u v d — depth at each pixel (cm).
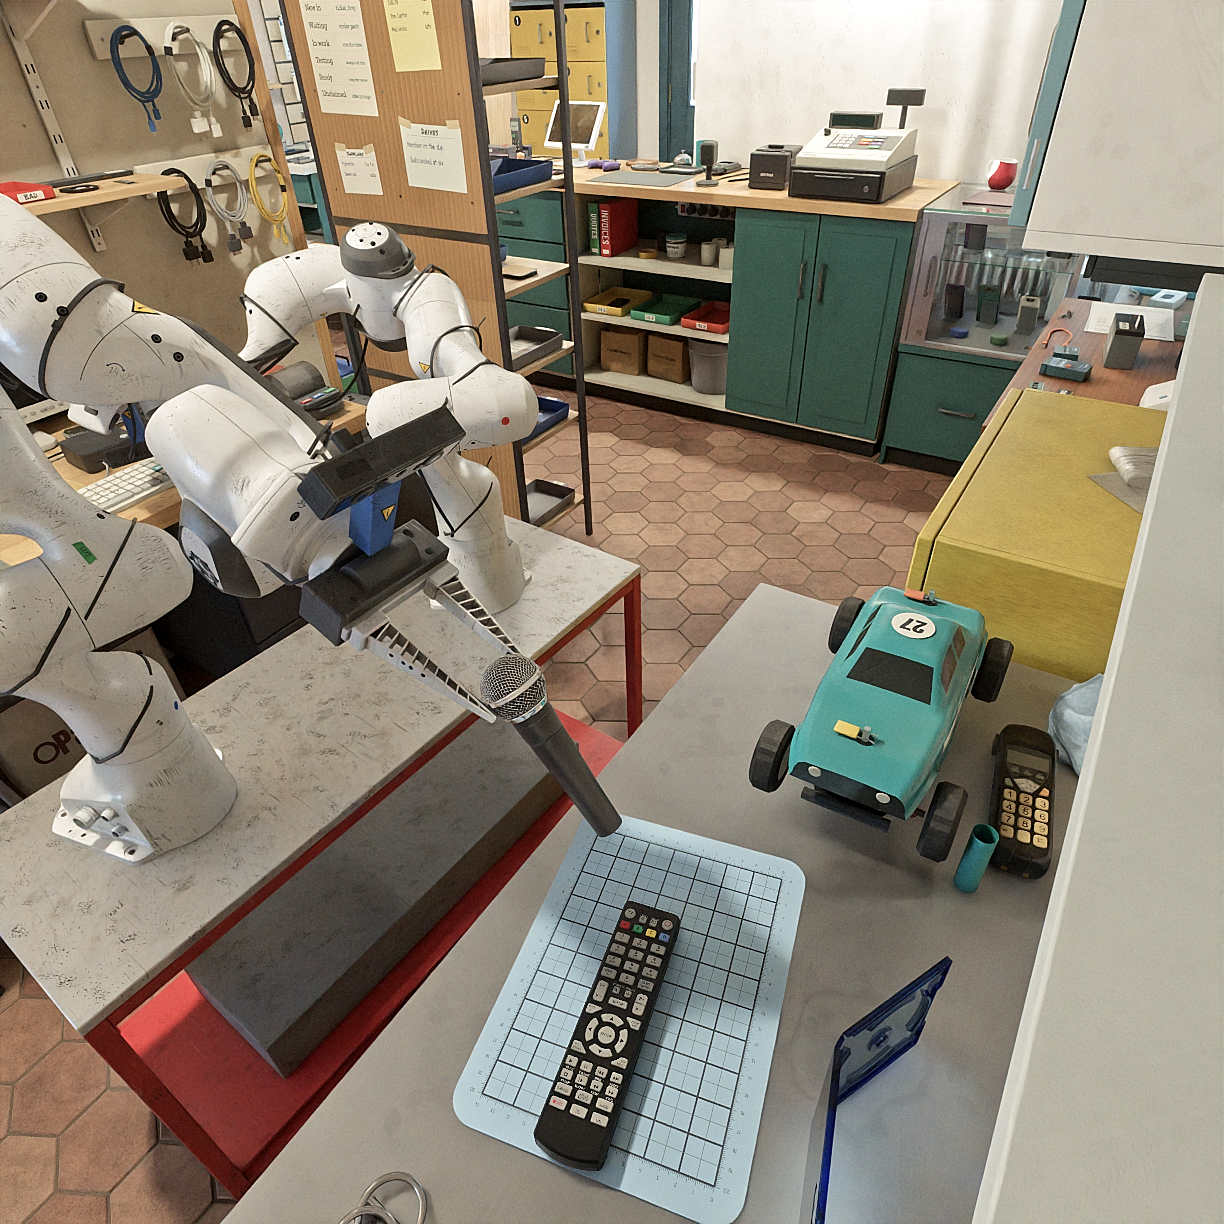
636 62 508.4
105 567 82.3
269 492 54.0
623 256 349.9
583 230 354.7
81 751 196.6
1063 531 96.1
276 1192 55.2
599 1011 62.0
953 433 299.4
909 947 67.7
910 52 287.9
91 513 83.0
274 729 115.6
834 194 275.6
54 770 192.6
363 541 58.2
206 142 203.1
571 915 70.9
